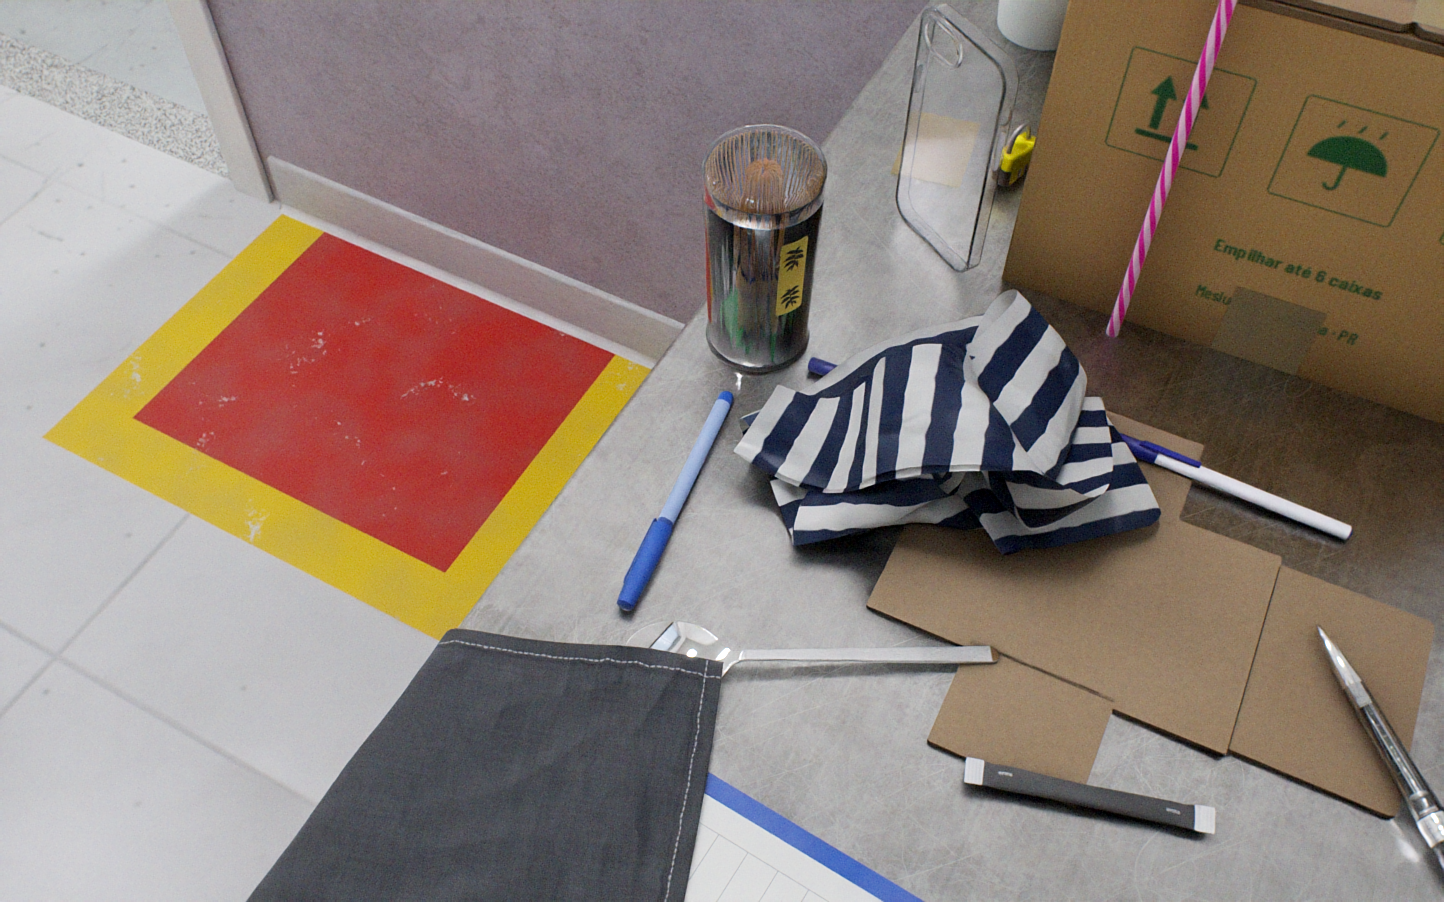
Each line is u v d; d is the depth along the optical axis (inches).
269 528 64.95
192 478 66.70
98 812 56.29
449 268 74.67
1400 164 25.03
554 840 23.01
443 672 25.03
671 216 62.90
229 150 76.60
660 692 24.45
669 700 24.43
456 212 71.06
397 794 23.62
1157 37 25.28
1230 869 23.02
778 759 24.16
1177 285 29.35
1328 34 23.82
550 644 25.39
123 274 75.18
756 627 25.79
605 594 26.20
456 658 25.22
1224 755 24.29
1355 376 29.06
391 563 63.81
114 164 80.71
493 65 61.38
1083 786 23.54
